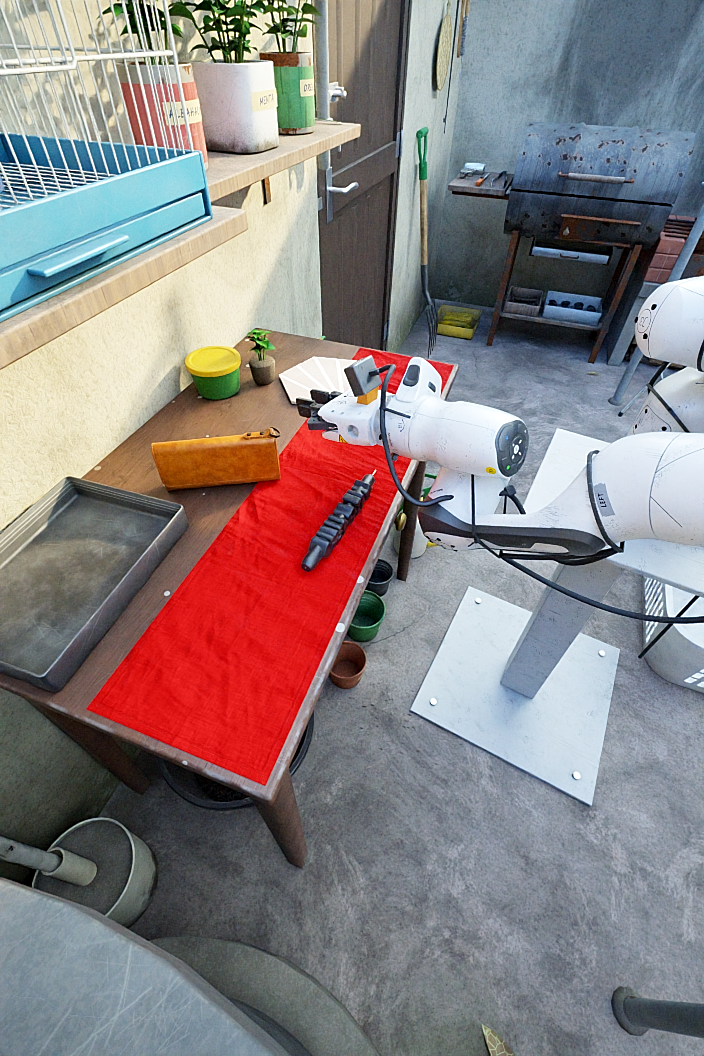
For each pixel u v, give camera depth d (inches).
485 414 22.31
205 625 25.08
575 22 90.80
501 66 98.31
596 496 19.32
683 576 30.17
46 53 24.17
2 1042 8.01
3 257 13.54
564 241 105.10
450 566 68.38
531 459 85.48
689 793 48.52
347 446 35.80
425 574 67.33
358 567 27.88
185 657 23.81
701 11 84.86
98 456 34.42
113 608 24.70
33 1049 7.98
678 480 16.99
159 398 38.92
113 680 22.93
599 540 20.07
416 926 41.09
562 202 89.98
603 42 91.30
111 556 28.10
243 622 25.23
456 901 42.29
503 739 51.46
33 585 26.59
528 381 104.18
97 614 23.63
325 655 24.03
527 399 99.16
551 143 87.33
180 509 28.53
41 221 14.29
